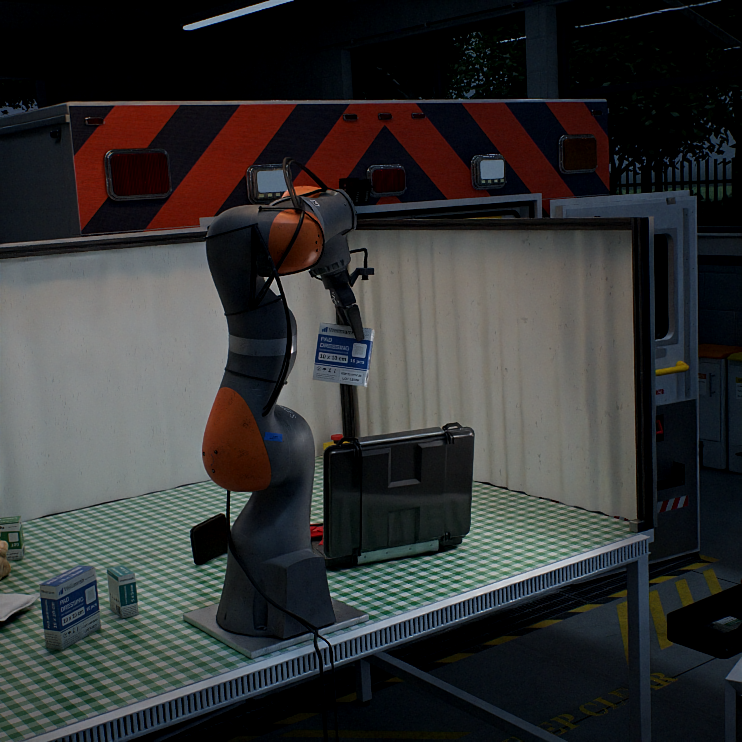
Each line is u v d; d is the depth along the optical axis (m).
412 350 3.575
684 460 5.254
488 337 3.281
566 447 3.089
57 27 10.962
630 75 15.845
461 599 2.476
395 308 3.628
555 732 3.742
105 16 10.457
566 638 4.488
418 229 3.406
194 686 2.117
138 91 12.510
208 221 3.887
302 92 10.268
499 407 3.297
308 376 3.786
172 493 3.470
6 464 3.224
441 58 8.955
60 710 2.043
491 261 3.230
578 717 3.836
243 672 2.166
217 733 3.870
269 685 2.195
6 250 3.117
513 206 4.741
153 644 2.317
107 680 2.158
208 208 3.885
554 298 3.050
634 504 2.930
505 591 2.546
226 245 2.196
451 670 4.257
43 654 2.298
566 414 3.073
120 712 2.028
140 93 12.527
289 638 2.271
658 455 5.174
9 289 3.171
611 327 2.912
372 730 3.827
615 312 2.898
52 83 11.872
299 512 2.334
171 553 2.894
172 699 2.071
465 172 4.551
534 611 4.807
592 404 3.003
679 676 4.100
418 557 2.757
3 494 3.232
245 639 2.279
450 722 3.852
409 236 3.513
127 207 3.709
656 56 14.986
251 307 2.203
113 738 2.013
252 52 10.828
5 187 4.096
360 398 3.845
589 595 4.928
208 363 3.569
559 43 7.905
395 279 3.606
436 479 2.677
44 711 2.042
